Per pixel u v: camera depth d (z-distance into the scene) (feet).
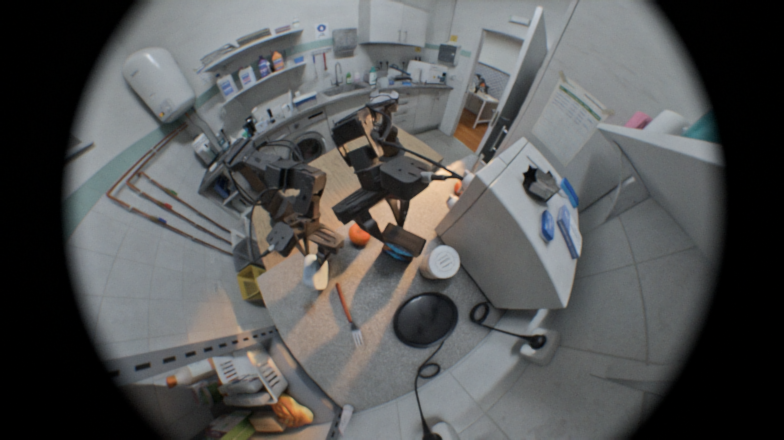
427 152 2.746
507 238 0.660
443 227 1.238
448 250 1.033
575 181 0.762
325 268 1.132
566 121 0.572
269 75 1.755
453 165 1.955
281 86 2.690
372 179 0.660
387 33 2.350
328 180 2.267
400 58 4.235
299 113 2.860
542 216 0.539
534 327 0.483
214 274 1.301
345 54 3.051
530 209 0.599
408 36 2.675
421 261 1.244
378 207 1.548
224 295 1.294
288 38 1.304
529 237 0.516
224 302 1.167
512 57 4.060
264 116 2.564
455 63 3.855
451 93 5.475
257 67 1.450
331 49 2.571
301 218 0.781
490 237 0.788
